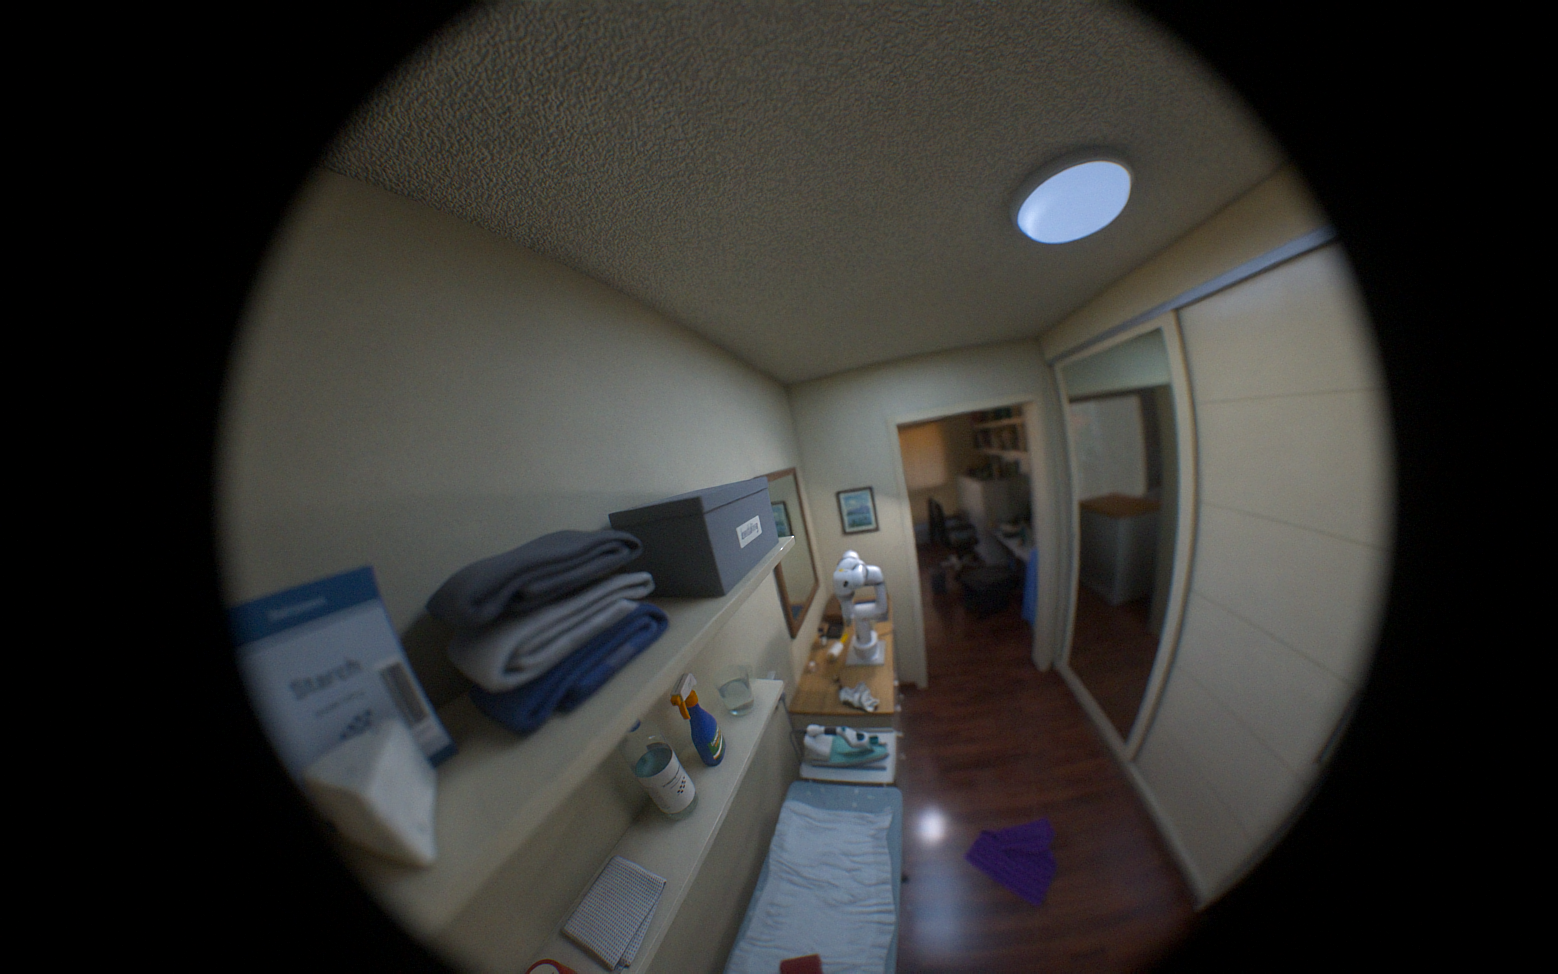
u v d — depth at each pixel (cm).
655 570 48.6
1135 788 71.5
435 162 13.0
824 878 46.2
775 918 36.8
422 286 20.2
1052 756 112.2
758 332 104.6
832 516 200.0
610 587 30.2
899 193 44.9
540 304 39.6
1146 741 75.4
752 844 63.8
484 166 17.8
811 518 201.5
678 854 30.6
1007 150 31.6
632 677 26.7
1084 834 66.1
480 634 19.7
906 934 53.9
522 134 16.8
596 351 53.0
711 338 100.3
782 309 90.5
